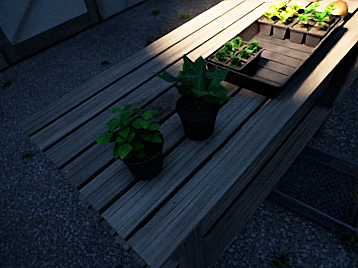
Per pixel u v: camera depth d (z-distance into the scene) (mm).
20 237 1397
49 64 2651
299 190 1402
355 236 1218
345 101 1833
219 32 1126
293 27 963
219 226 1065
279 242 1238
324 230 1252
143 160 569
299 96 785
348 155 1527
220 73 586
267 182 1178
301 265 1160
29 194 1583
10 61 2690
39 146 760
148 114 540
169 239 534
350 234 1201
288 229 1275
